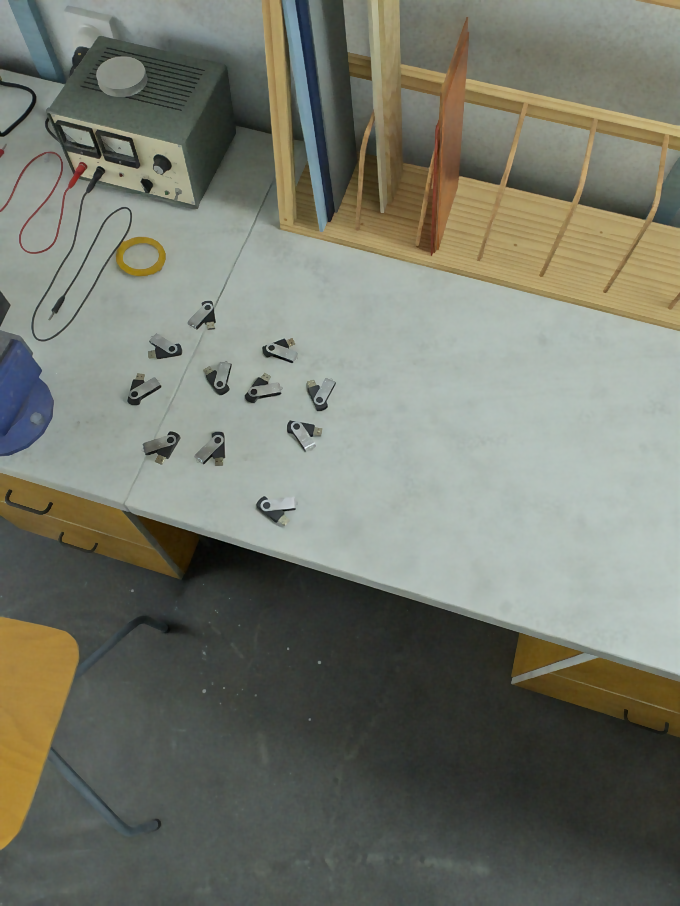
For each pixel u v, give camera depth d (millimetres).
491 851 1579
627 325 1104
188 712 1691
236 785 1626
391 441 1010
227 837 1581
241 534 947
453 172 1106
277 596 1813
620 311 1100
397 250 1138
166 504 963
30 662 1169
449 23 1020
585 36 978
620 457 1007
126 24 1191
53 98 1294
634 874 1566
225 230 1169
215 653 1750
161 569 1765
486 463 998
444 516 963
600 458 1005
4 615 1779
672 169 1117
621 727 1696
